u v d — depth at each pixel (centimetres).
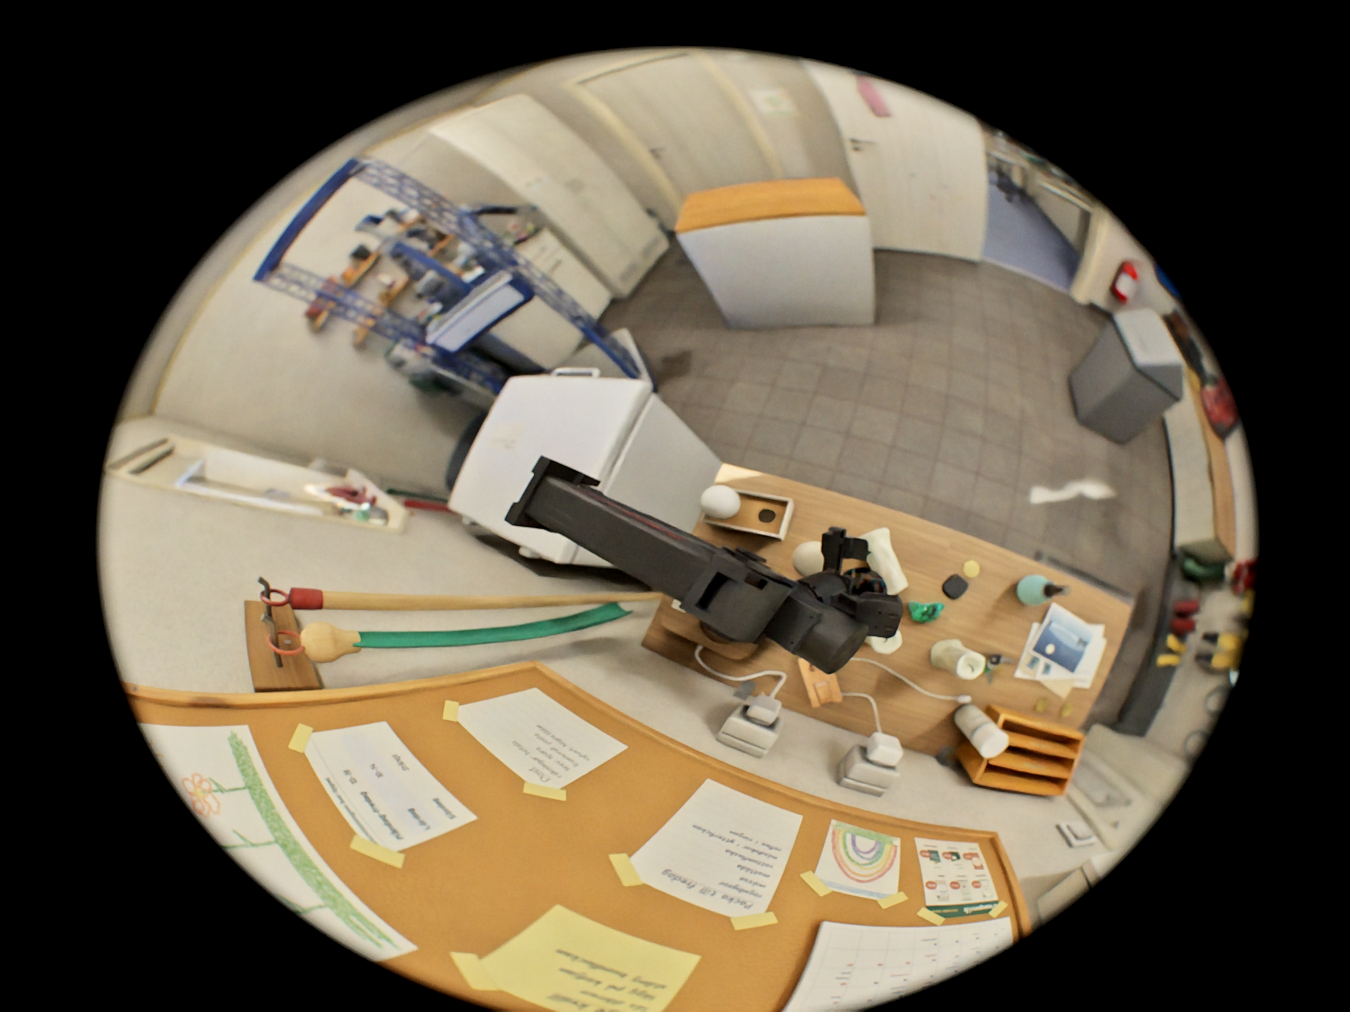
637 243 175.5
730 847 18.1
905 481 126.0
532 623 47.5
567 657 49.8
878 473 130.9
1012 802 23.1
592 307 192.1
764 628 31.2
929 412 123.8
